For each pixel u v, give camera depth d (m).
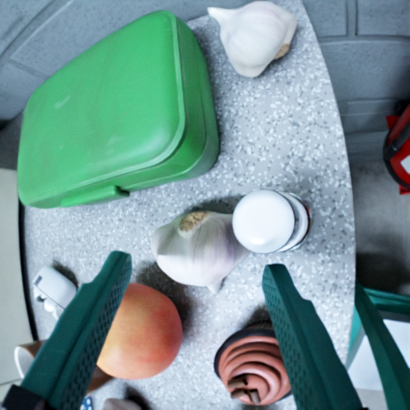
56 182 0.188
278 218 0.076
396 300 0.652
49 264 0.299
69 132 0.184
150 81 0.154
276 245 0.077
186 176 0.194
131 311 0.164
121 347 0.149
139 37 0.163
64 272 0.284
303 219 0.100
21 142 0.224
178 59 0.154
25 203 0.218
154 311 0.173
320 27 0.238
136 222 0.240
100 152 0.166
